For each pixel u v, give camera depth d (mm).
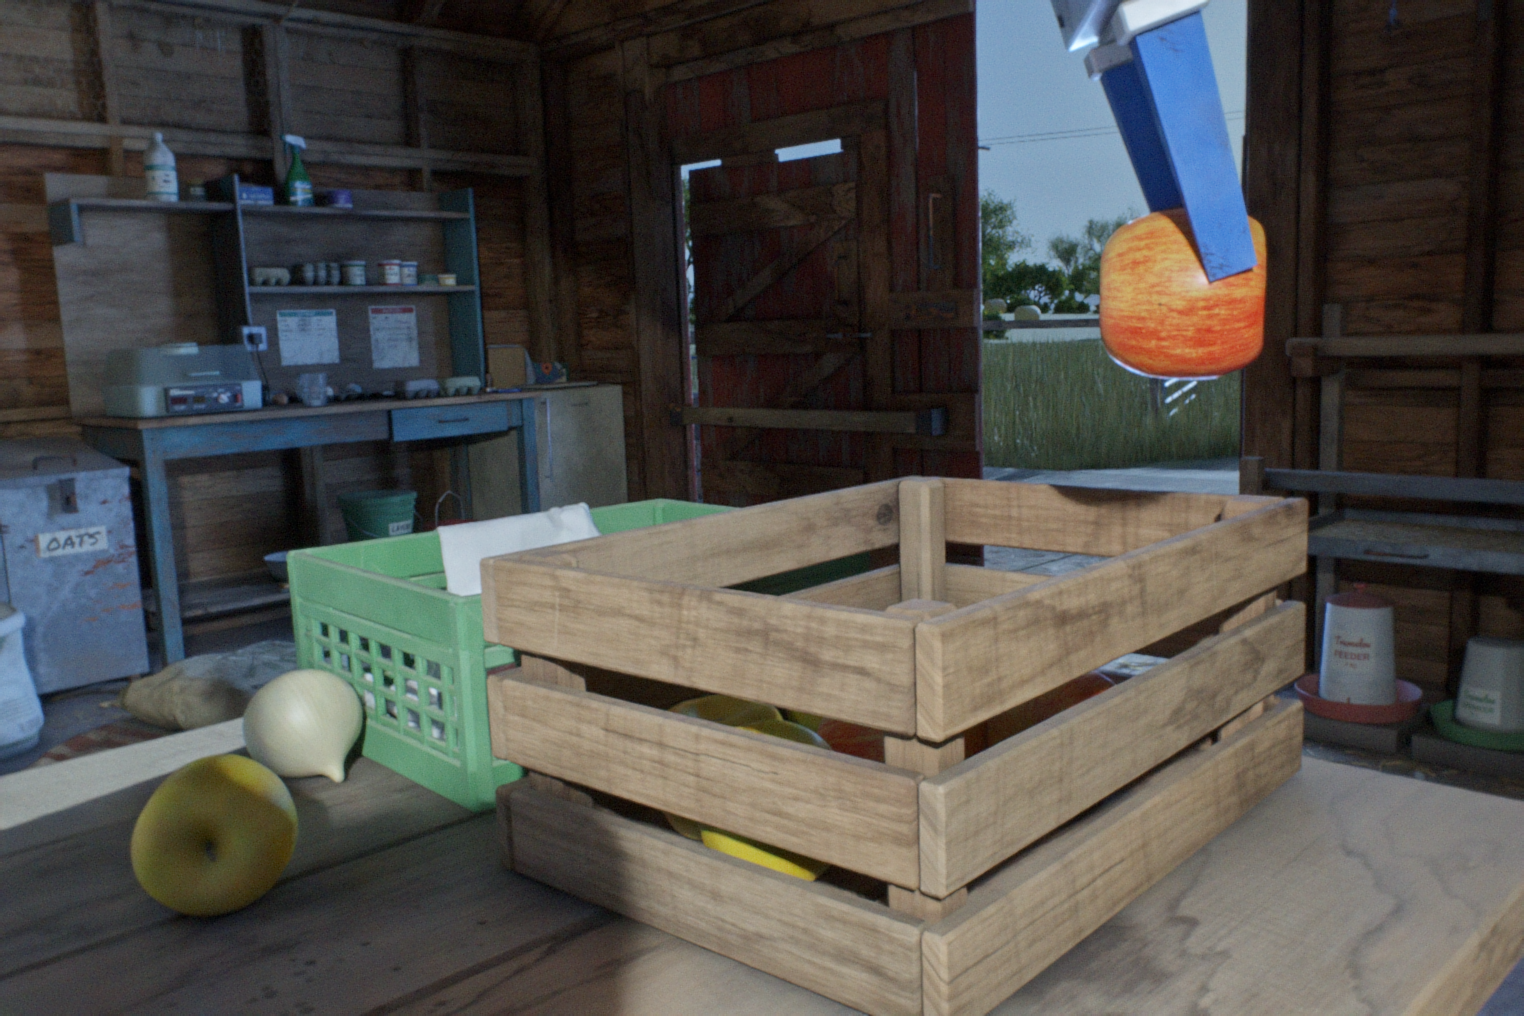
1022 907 530
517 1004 546
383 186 5336
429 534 1004
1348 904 608
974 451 4538
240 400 4314
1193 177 514
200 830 620
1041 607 525
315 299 5052
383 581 819
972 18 4315
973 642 488
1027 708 697
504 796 666
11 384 4415
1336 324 3395
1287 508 725
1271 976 545
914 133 4547
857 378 4872
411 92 5338
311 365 5061
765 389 5221
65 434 4549
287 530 5153
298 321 5007
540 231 5793
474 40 5479
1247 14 3677
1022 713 698
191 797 616
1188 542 629
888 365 4728
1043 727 545
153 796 629
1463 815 707
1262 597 740
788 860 598
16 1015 552
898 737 504
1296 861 657
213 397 4263
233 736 937
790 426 5008
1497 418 3307
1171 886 634
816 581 935
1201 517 781
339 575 870
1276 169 3526
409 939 609
